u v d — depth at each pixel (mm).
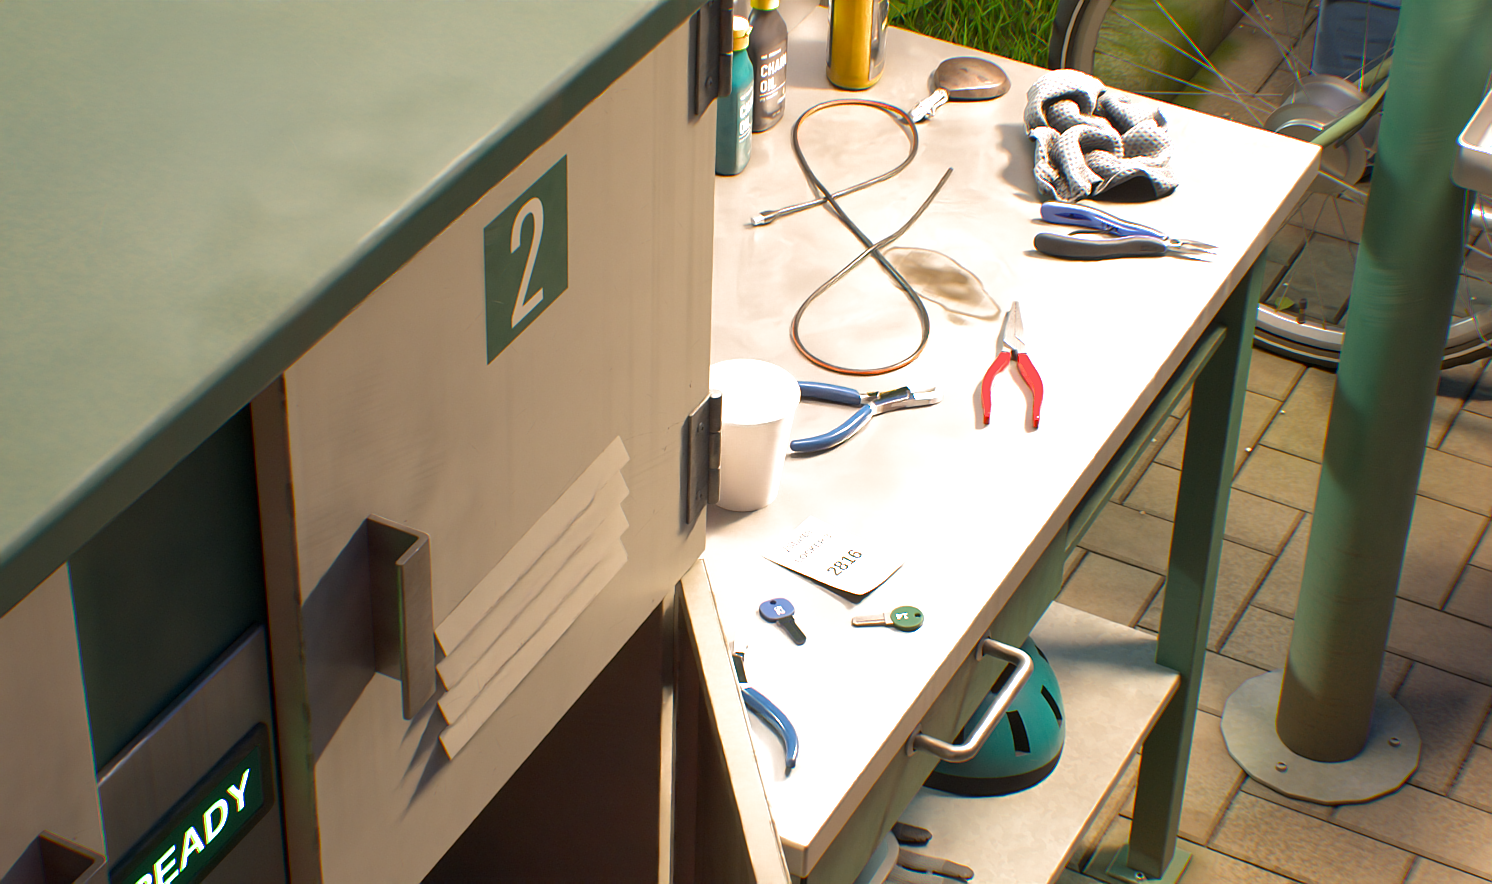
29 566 1027
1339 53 4123
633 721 1831
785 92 2665
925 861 2748
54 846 1189
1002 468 2281
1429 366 3000
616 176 1487
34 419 1068
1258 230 2559
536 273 1436
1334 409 3073
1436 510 3677
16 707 1150
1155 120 2651
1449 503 3695
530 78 1272
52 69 1243
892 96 2716
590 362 1524
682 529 1704
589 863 1921
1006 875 2754
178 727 1298
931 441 2305
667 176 1542
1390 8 4056
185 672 1301
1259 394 3867
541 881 1953
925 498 2248
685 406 1654
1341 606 3173
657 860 1889
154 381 1091
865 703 2064
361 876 1461
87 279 1134
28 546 1023
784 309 2440
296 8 1298
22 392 1079
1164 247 2514
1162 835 3113
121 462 1059
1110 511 3654
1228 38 4597
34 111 1218
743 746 1622
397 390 1347
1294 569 3578
